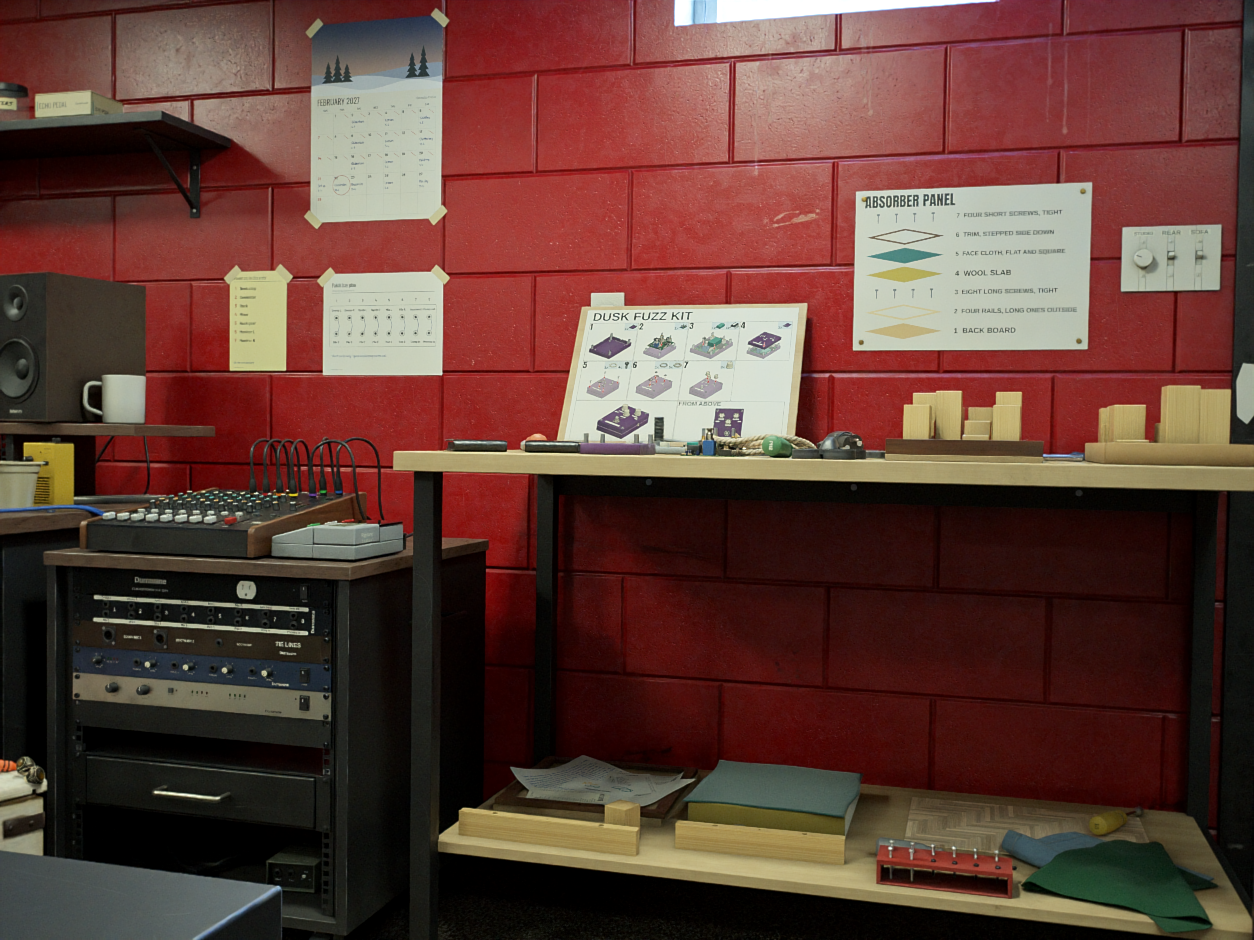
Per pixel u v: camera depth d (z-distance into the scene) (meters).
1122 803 2.231
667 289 2.437
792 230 2.367
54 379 2.363
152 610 2.011
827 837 1.879
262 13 2.667
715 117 2.402
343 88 2.618
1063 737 2.256
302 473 2.670
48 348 2.349
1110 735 2.233
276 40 2.660
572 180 2.485
